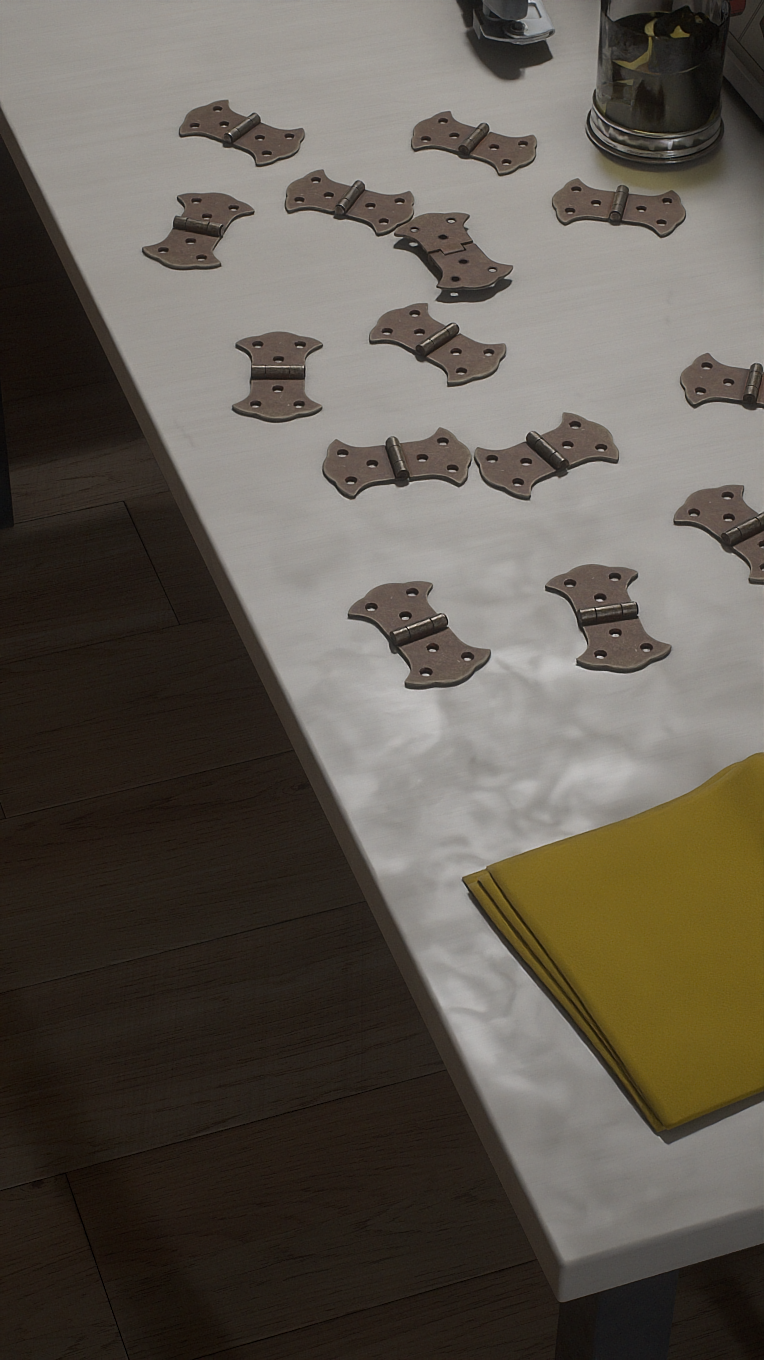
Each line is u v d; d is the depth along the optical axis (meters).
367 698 1.480
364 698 1.480
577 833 1.410
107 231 1.792
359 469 1.616
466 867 1.393
